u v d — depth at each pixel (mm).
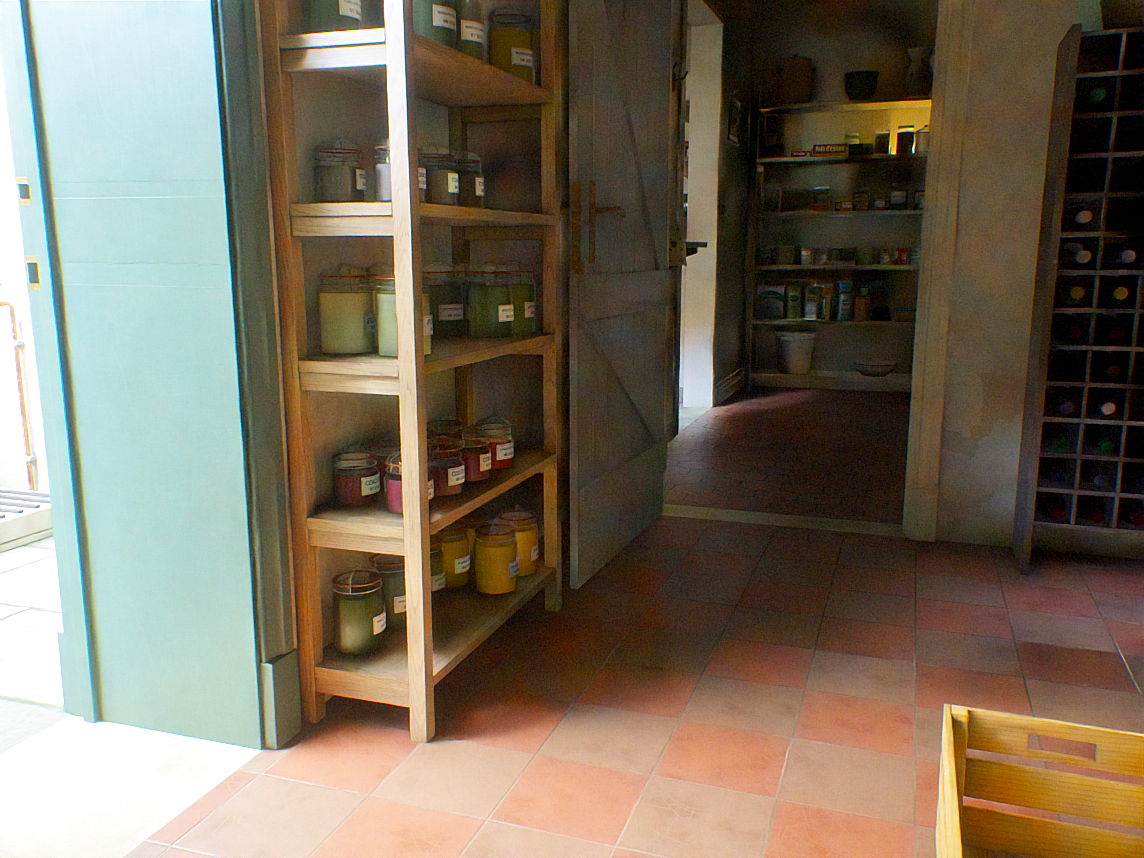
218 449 1731
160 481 1786
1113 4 2549
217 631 1804
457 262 2424
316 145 1867
